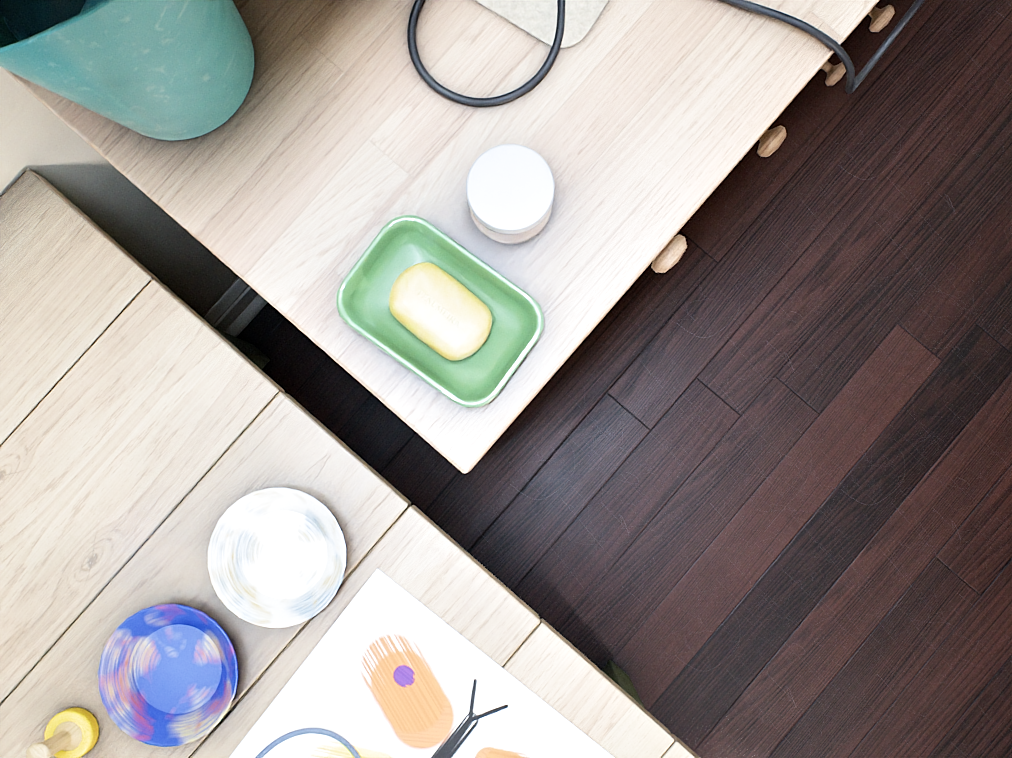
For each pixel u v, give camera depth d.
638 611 1.589
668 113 0.772
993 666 1.583
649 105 0.772
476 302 0.737
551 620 1.588
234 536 0.854
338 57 0.775
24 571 0.863
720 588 1.592
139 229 1.153
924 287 1.630
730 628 1.587
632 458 1.608
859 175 1.644
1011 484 1.605
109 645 0.832
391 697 0.854
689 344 1.622
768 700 1.579
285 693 0.855
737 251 1.634
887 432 1.611
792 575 1.594
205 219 0.765
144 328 0.879
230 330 1.608
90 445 0.871
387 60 0.775
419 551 0.865
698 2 0.779
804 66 0.775
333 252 0.763
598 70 0.774
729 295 1.628
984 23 1.664
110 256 0.884
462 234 0.764
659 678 1.581
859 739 1.574
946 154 1.647
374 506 0.867
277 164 0.768
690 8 0.778
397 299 0.732
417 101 0.772
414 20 0.771
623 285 0.761
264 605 0.849
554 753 0.851
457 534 1.598
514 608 0.861
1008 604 1.591
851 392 1.616
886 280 1.630
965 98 1.654
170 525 0.866
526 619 0.860
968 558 1.596
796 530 1.599
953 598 1.591
